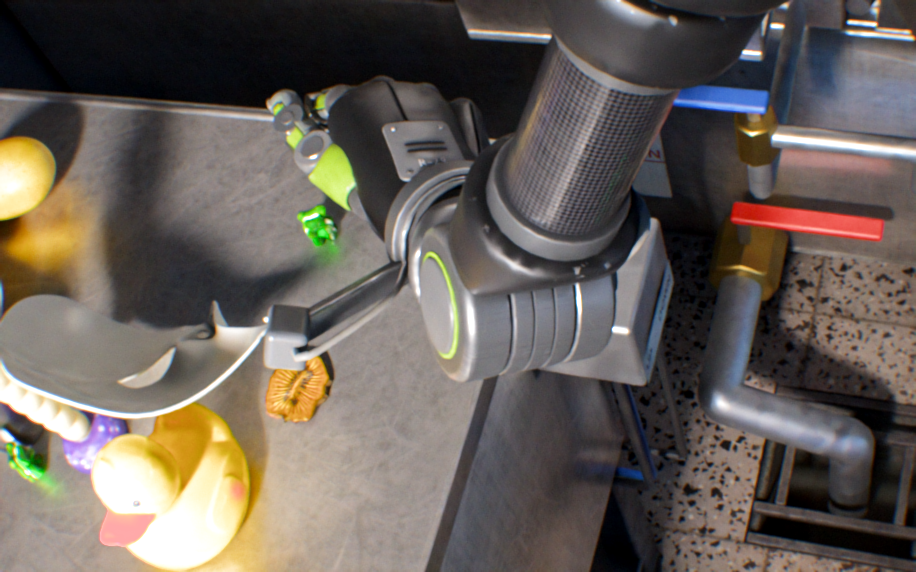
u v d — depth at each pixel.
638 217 0.465
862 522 1.367
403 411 0.700
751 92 0.859
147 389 0.688
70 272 0.810
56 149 0.870
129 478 0.621
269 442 0.710
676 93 0.386
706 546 1.397
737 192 1.364
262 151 0.820
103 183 0.842
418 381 0.707
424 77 1.343
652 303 0.768
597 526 1.044
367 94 0.627
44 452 0.744
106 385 0.688
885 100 1.154
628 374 0.775
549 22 0.358
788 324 1.508
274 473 0.700
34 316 0.729
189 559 0.664
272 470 0.701
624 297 0.736
